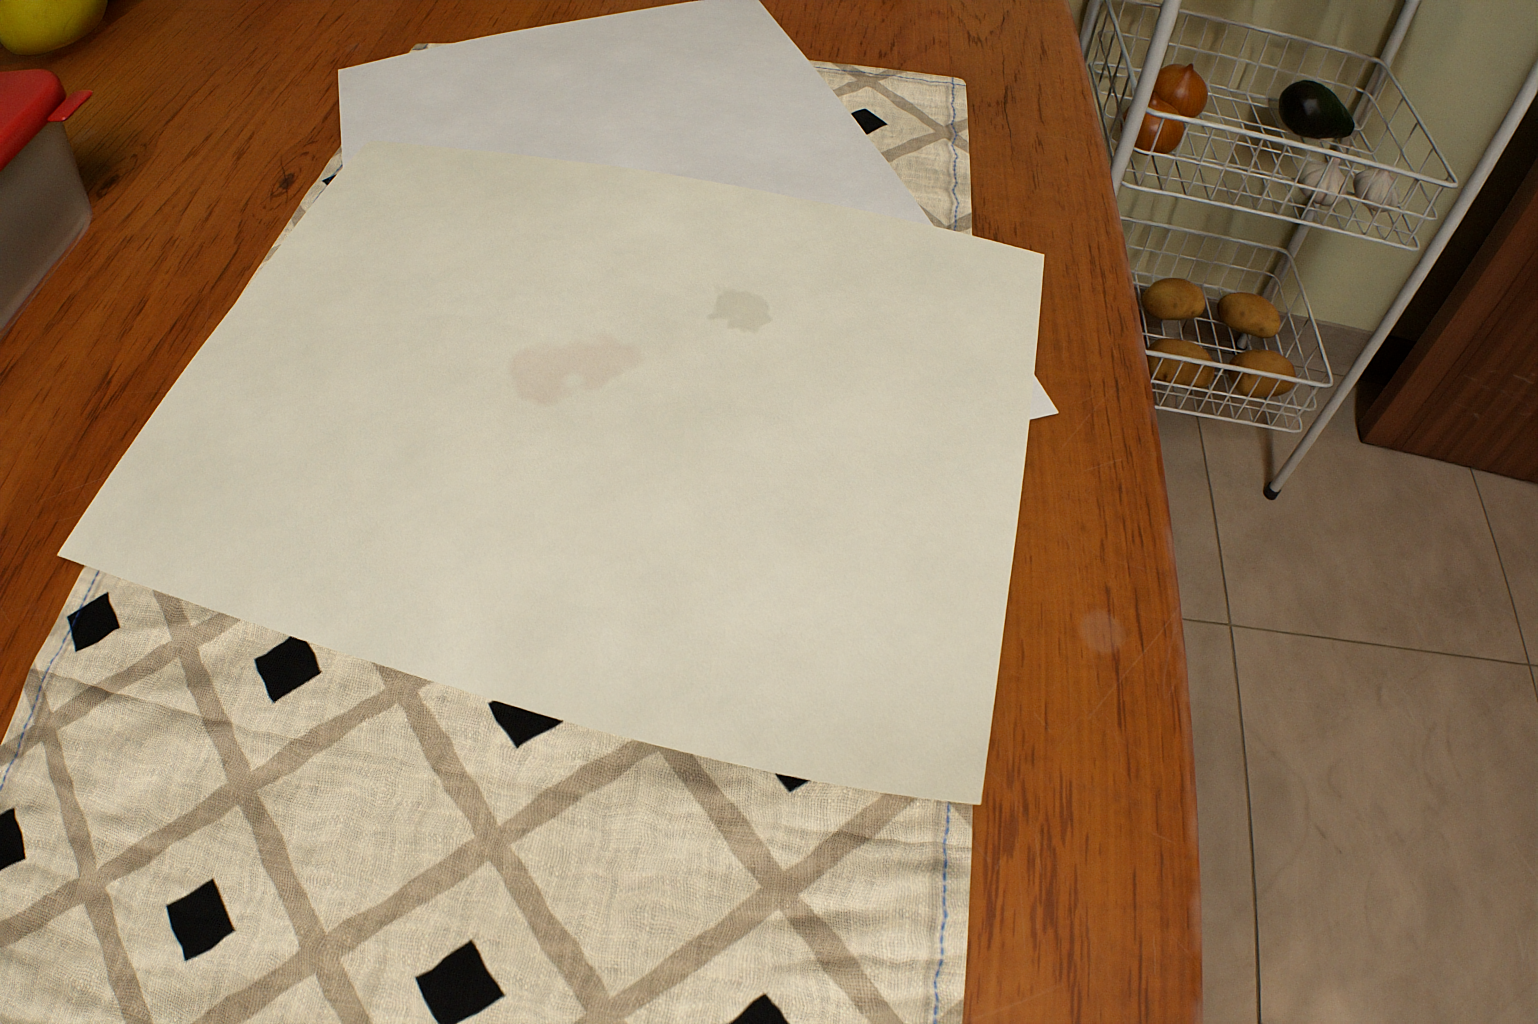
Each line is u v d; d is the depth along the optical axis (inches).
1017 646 9.92
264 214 14.02
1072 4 39.99
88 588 10.25
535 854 8.71
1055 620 10.09
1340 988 34.18
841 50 16.49
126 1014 7.70
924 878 8.57
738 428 11.39
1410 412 47.12
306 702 9.51
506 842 8.76
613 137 14.71
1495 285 38.95
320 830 8.78
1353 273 48.50
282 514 10.77
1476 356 42.70
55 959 7.93
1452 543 46.44
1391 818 38.14
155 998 7.81
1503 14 33.82
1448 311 41.69
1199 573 45.47
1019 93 15.83
